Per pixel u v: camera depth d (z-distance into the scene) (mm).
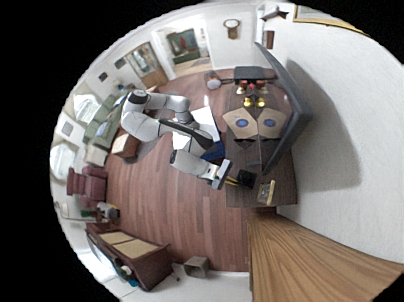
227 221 1186
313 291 79
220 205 1238
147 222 1149
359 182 237
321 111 384
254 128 814
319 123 421
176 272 776
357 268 88
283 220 763
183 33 1142
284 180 707
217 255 1057
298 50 321
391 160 126
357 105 194
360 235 186
